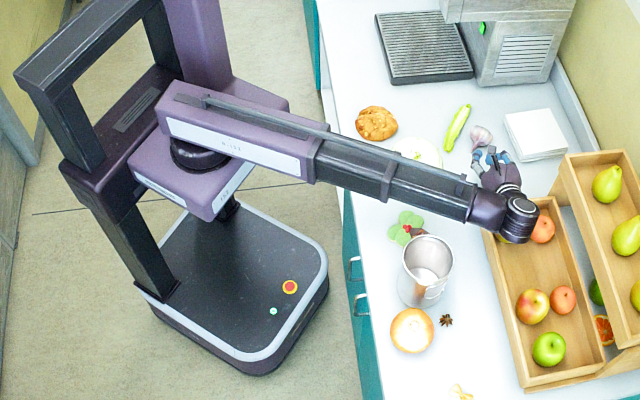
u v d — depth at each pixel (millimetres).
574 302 1163
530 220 1097
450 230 1329
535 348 1122
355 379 2055
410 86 1554
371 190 1194
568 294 1171
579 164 1186
